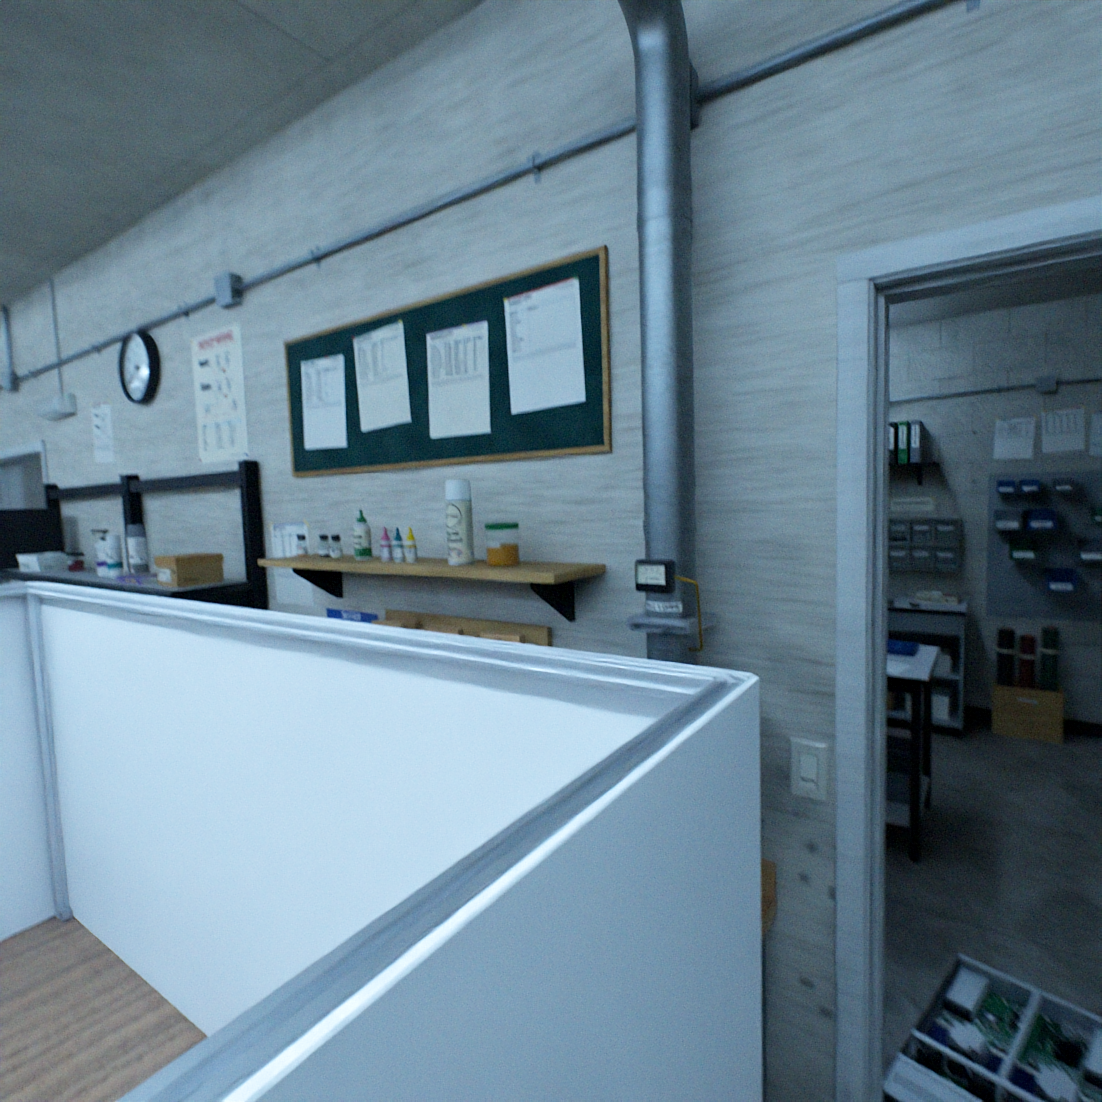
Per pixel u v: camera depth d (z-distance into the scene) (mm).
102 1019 1027
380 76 1745
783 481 1211
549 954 232
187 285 2434
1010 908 2525
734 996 411
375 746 694
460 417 1658
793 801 1250
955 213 1022
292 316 2065
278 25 1578
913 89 1041
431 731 641
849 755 1169
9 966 1156
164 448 2650
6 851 1233
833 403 1149
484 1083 203
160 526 2728
